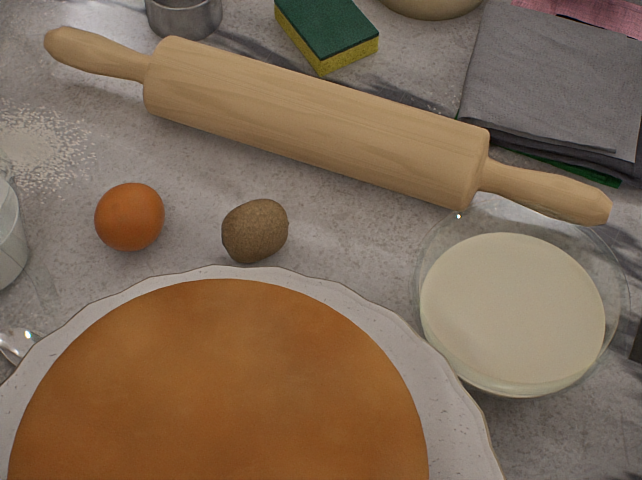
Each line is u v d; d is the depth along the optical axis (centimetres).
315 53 83.8
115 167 80.0
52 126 82.1
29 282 74.3
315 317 51.5
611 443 68.2
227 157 80.7
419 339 59.9
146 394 48.8
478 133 74.4
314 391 49.1
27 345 71.3
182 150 81.0
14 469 47.5
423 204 78.5
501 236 73.0
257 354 50.1
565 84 82.7
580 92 82.3
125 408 48.5
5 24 88.1
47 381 49.7
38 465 47.2
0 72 85.2
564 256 72.1
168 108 78.7
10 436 56.5
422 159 73.8
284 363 49.8
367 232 77.0
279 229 72.7
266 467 47.0
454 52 87.0
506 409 69.4
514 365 67.6
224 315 51.2
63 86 84.4
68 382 49.4
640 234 77.2
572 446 68.0
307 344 50.5
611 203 73.8
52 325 72.4
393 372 50.3
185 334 50.6
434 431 56.9
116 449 47.4
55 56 81.8
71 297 73.7
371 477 47.0
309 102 75.6
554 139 79.4
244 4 89.8
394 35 88.0
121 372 49.5
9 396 57.7
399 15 89.3
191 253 75.8
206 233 76.8
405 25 88.7
